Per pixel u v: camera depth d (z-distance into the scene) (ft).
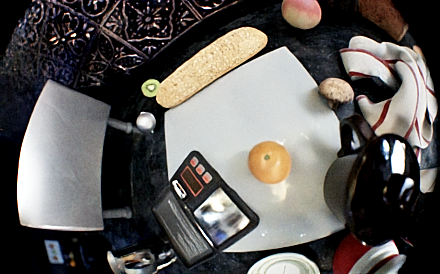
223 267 0.497
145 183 0.959
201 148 0.747
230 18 0.890
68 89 0.668
